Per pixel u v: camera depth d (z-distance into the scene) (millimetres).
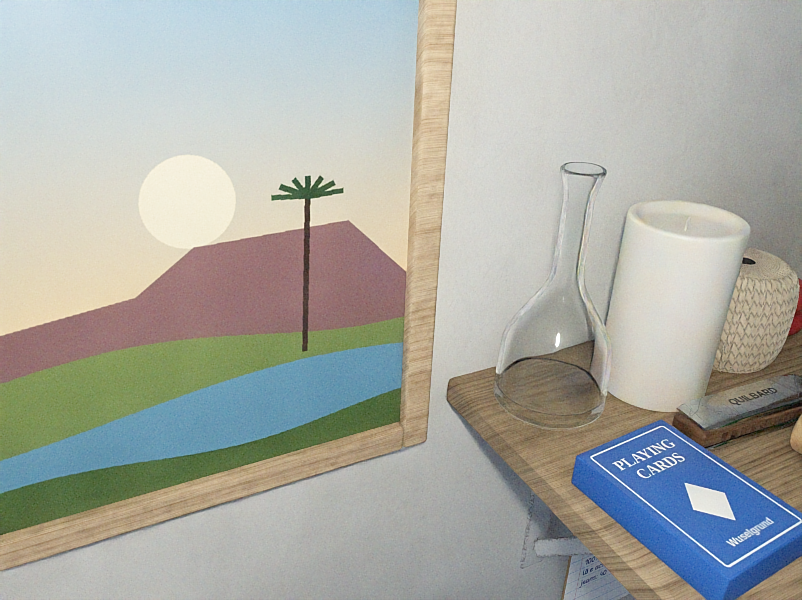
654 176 470
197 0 287
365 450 432
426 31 332
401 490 486
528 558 589
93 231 308
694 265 385
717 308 401
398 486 483
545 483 377
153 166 308
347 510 470
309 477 442
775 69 480
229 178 326
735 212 526
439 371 455
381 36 330
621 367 433
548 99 403
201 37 294
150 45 286
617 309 428
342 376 408
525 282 456
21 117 276
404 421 439
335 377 406
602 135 433
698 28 432
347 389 414
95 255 313
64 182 294
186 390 364
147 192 311
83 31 273
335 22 317
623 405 436
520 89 391
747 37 455
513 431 409
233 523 429
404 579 530
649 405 430
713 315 402
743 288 443
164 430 368
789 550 318
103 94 286
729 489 343
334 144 343
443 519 521
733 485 346
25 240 297
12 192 286
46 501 354
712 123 474
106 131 293
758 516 327
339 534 476
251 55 306
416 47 340
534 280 459
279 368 385
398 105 349
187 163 314
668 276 393
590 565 635
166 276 332
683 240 381
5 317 306
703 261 384
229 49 301
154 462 374
